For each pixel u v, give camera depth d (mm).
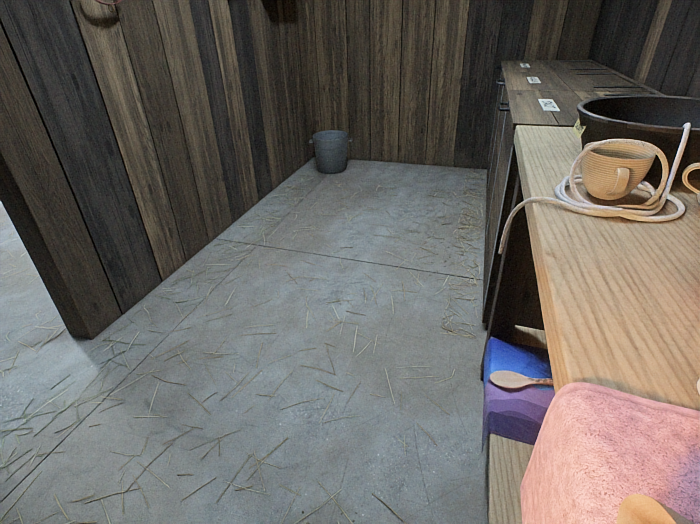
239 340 1538
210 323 1631
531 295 1394
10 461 1147
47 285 1483
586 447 252
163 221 1863
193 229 2080
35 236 1350
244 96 2374
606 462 240
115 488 1064
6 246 2293
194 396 1315
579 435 261
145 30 1629
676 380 299
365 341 1506
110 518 1001
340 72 3087
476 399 1260
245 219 2470
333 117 3285
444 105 2949
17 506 1038
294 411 1250
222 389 1336
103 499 1042
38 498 1053
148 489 1058
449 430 1170
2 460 1146
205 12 1955
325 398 1288
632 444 250
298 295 1772
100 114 1482
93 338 1579
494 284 1423
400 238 2181
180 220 1976
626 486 228
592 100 781
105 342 1558
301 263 2001
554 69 2114
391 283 1822
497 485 831
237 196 2438
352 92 3132
